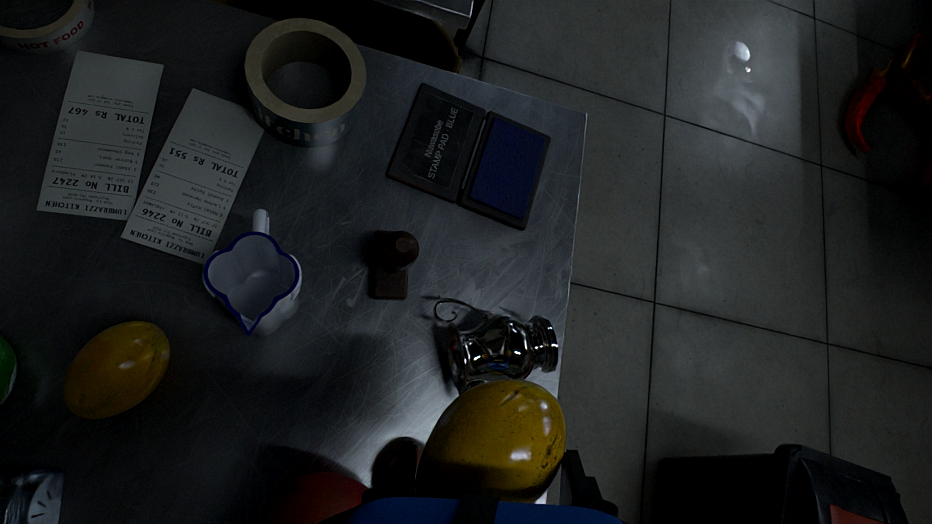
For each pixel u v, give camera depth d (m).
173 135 0.497
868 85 2.021
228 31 0.538
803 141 1.876
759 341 1.632
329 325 0.493
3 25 0.486
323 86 0.548
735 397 1.566
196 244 0.481
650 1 1.858
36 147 0.468
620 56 1.766
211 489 0.439
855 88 2.009
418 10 0.590
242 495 0.443
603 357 1.494
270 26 0.497
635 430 1.466
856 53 2.059
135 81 0.502
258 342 0.475
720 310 1.625
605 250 1.577
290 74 0.543
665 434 1.484
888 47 2.117
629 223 1.620
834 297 1.744
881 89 1.930
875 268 1.818
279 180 0.514
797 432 1.589
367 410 0.483
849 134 1.918
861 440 1.638
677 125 1.755
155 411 0.442
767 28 1.969
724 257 1.675
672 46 1.833
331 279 0.504
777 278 1.706
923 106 1.997
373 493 0.232
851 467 1.083
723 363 1.583
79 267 0.454
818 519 0.978
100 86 0.493
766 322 1.655
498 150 0.566
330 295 0.500
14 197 0.455
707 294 1.627
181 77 0.515
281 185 0.513
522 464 0.244
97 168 0.475
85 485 0.418
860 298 1.770
